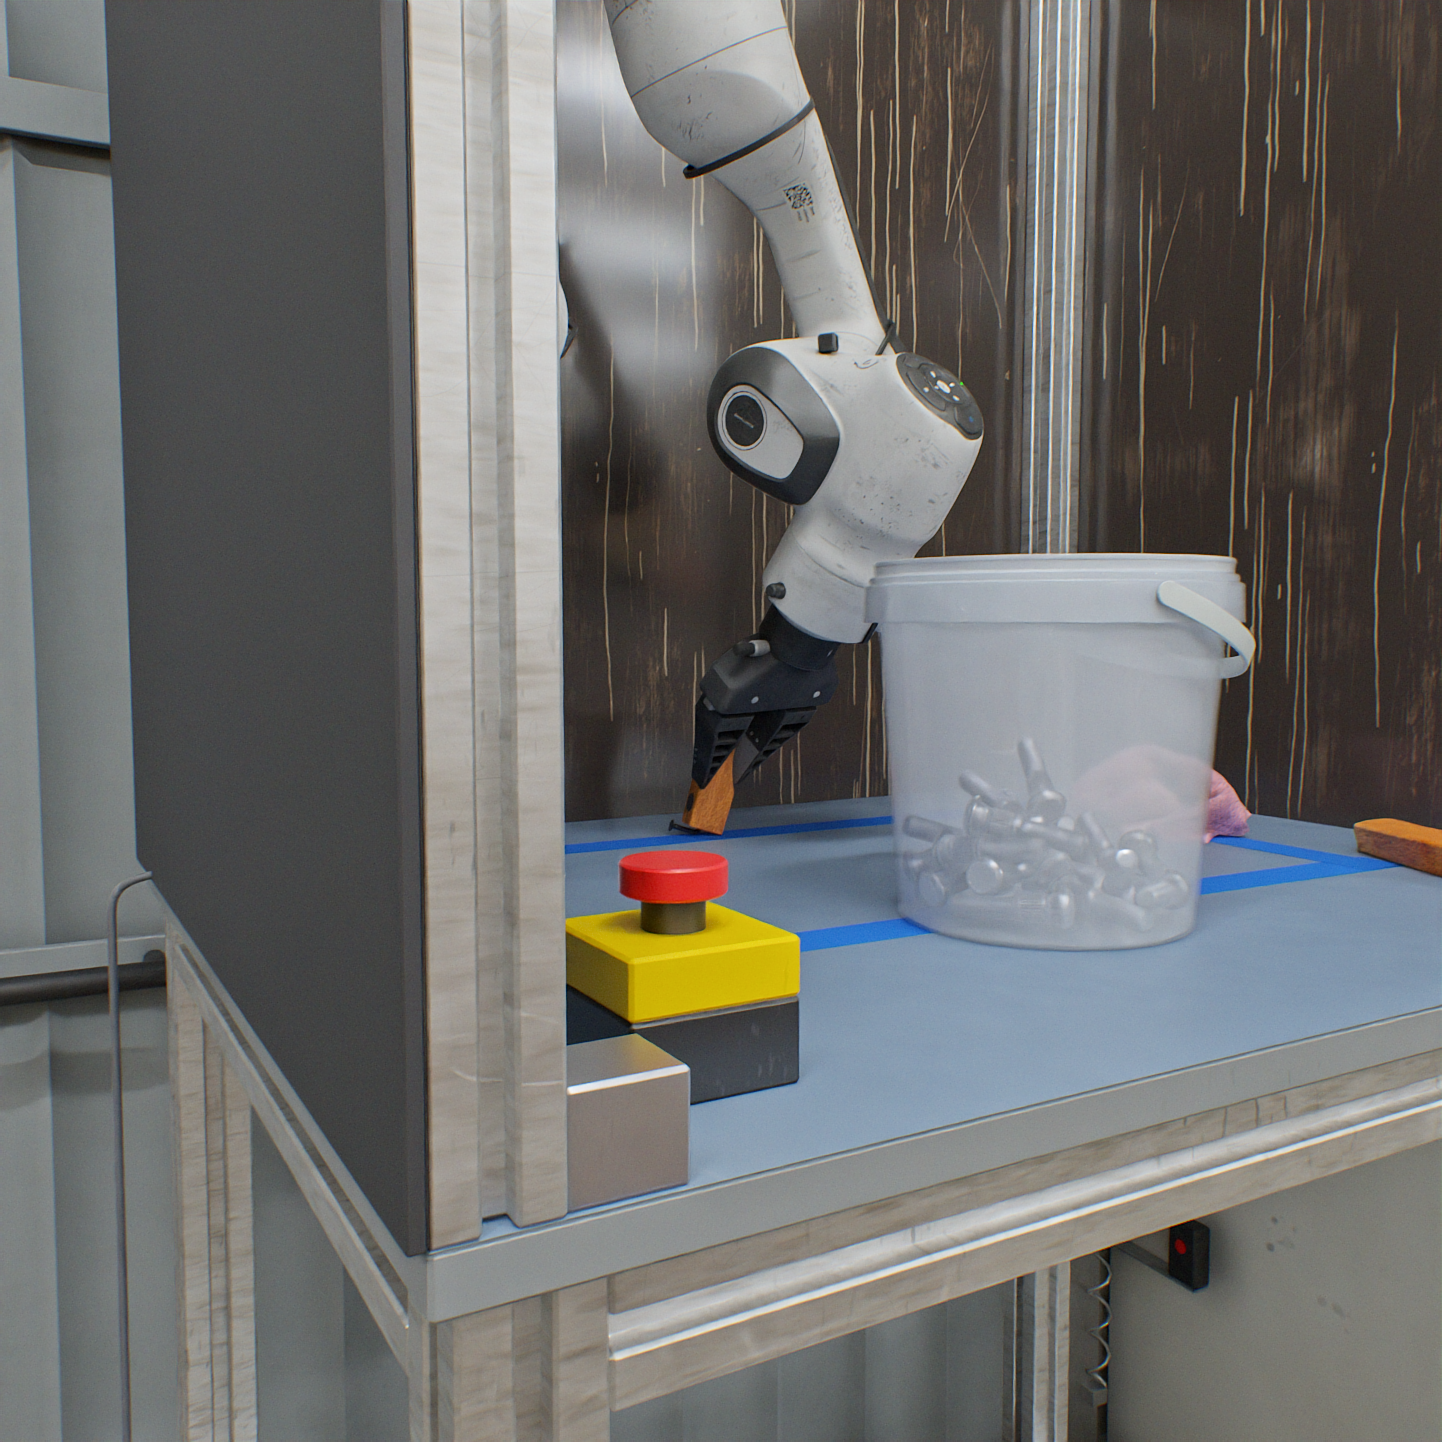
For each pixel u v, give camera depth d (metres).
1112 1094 0.465
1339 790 1.044
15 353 1.034
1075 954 0.645
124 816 1.098
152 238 0.704
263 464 0.464
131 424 0.831
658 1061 0.383
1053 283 1.243
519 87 0.333
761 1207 0.392
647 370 1.079
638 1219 0.371
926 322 1.219
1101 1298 1.624
